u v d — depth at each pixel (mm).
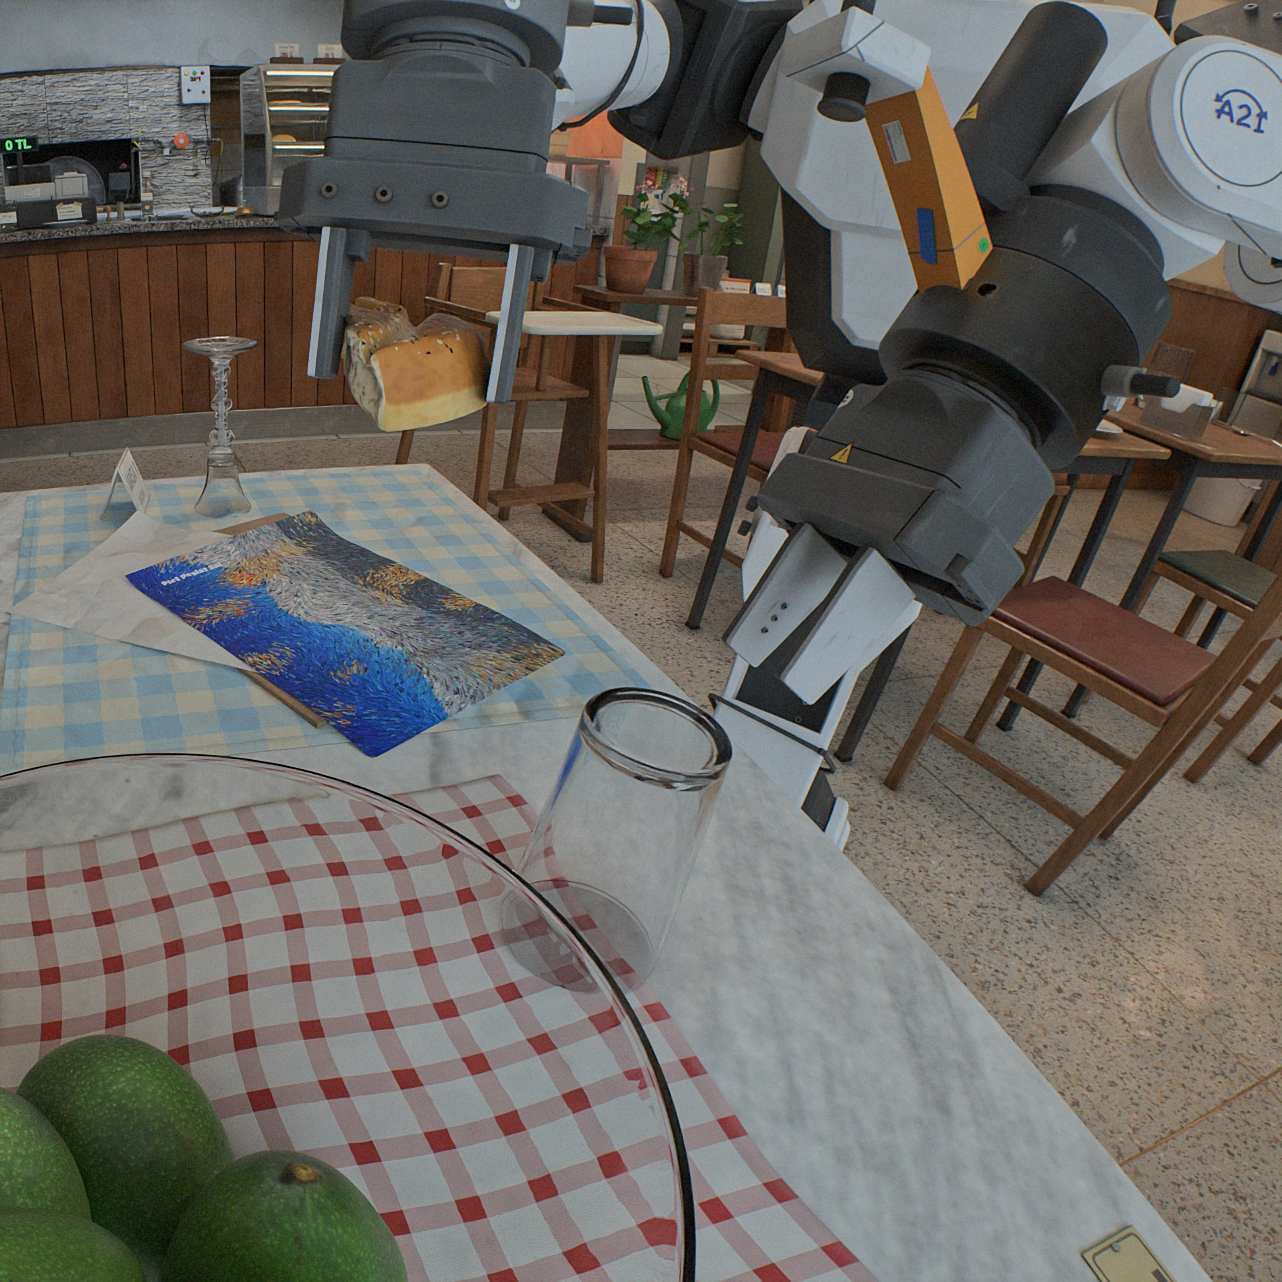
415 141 269
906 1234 226
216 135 7281
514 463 2565
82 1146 231
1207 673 851
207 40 5311
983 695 1702
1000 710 1643
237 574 703
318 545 746
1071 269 195
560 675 557
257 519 807
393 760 491
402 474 921
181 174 5760
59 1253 151
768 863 392
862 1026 302
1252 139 149
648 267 2133
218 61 5401
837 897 366
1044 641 1110
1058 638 1089
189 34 5279
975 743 1522
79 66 5348
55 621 658
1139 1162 745
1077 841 1082
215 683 572
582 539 2535
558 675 557
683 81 529
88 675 589
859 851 1326
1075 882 1173
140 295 3217
